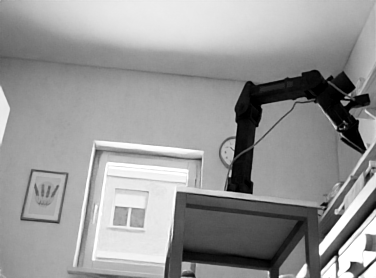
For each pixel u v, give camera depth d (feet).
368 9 11.154
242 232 5.324
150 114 12.897
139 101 13.047
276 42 12.214
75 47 12.890
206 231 5.372
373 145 8.212
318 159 12.617
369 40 11.140
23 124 12.558
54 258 11.155
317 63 12.728
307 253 4.538
